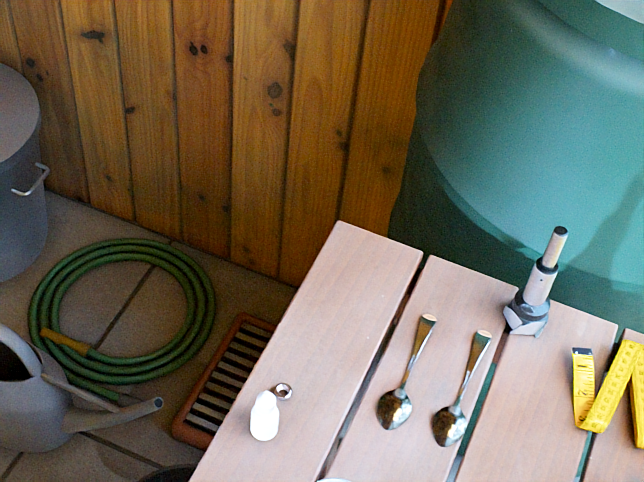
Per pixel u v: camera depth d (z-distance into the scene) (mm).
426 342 960
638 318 1067
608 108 906
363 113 1718
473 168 1052
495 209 1044
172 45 1797
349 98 1707
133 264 2165
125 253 2162
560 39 910
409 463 875
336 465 869
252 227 2076
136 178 2119
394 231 1339
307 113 1774
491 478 873
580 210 984
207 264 2181
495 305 995
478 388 931
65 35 1897
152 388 1971
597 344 975
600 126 921
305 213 1974
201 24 1724
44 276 2125
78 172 2191
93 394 1952
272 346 943
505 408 919
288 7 1619
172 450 1889
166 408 1945
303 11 1612
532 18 928
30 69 2003
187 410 1891
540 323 960
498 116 998
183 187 2075
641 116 896
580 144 942
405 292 1004
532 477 876
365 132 1748
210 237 2163
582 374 936
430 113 1119
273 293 2145
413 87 1631
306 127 1800
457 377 937
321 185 1895
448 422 894
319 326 962
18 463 1847
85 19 1833
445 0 1494
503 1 955
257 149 1896
